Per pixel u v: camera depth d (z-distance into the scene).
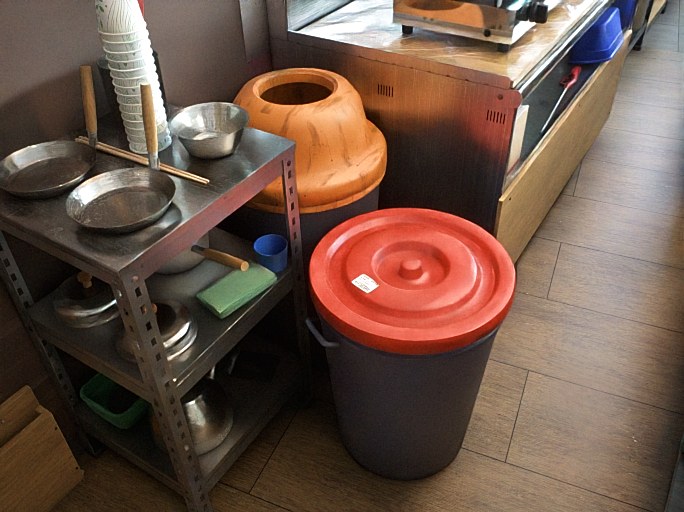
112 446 1.453
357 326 1.162
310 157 1.364
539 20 1.510
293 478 1.526
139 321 0.997
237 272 1.335
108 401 1.507
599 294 2.012
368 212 1.525
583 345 1.843
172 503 1.482
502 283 1.245
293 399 1.713
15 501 1.372
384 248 1.341
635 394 1.700
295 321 1.657
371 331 1.151
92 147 1.147
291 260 1.395
